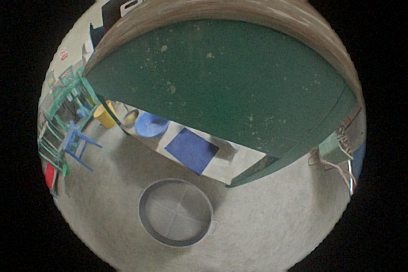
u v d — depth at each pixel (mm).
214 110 132
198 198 571
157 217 465
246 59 67
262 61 61
